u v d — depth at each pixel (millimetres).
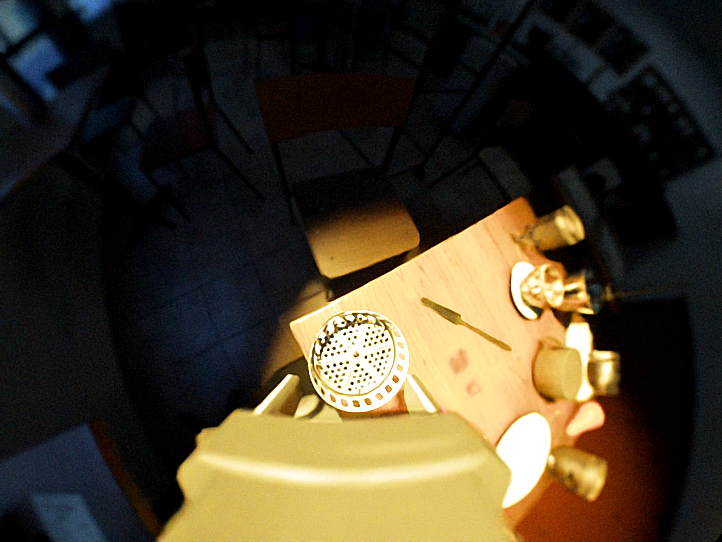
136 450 438
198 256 883
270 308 901
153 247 827
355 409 133
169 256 840
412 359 254
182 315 780
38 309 286
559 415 274
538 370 272
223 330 814
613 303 263
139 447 461
